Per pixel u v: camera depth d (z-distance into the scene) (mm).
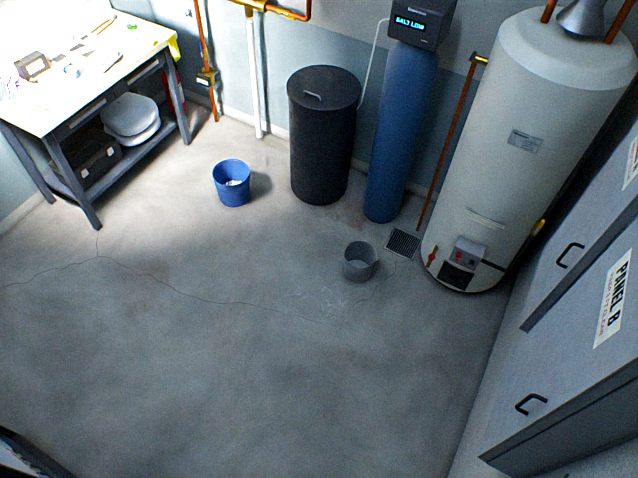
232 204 3073
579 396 819
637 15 1838
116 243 2891
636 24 1863
